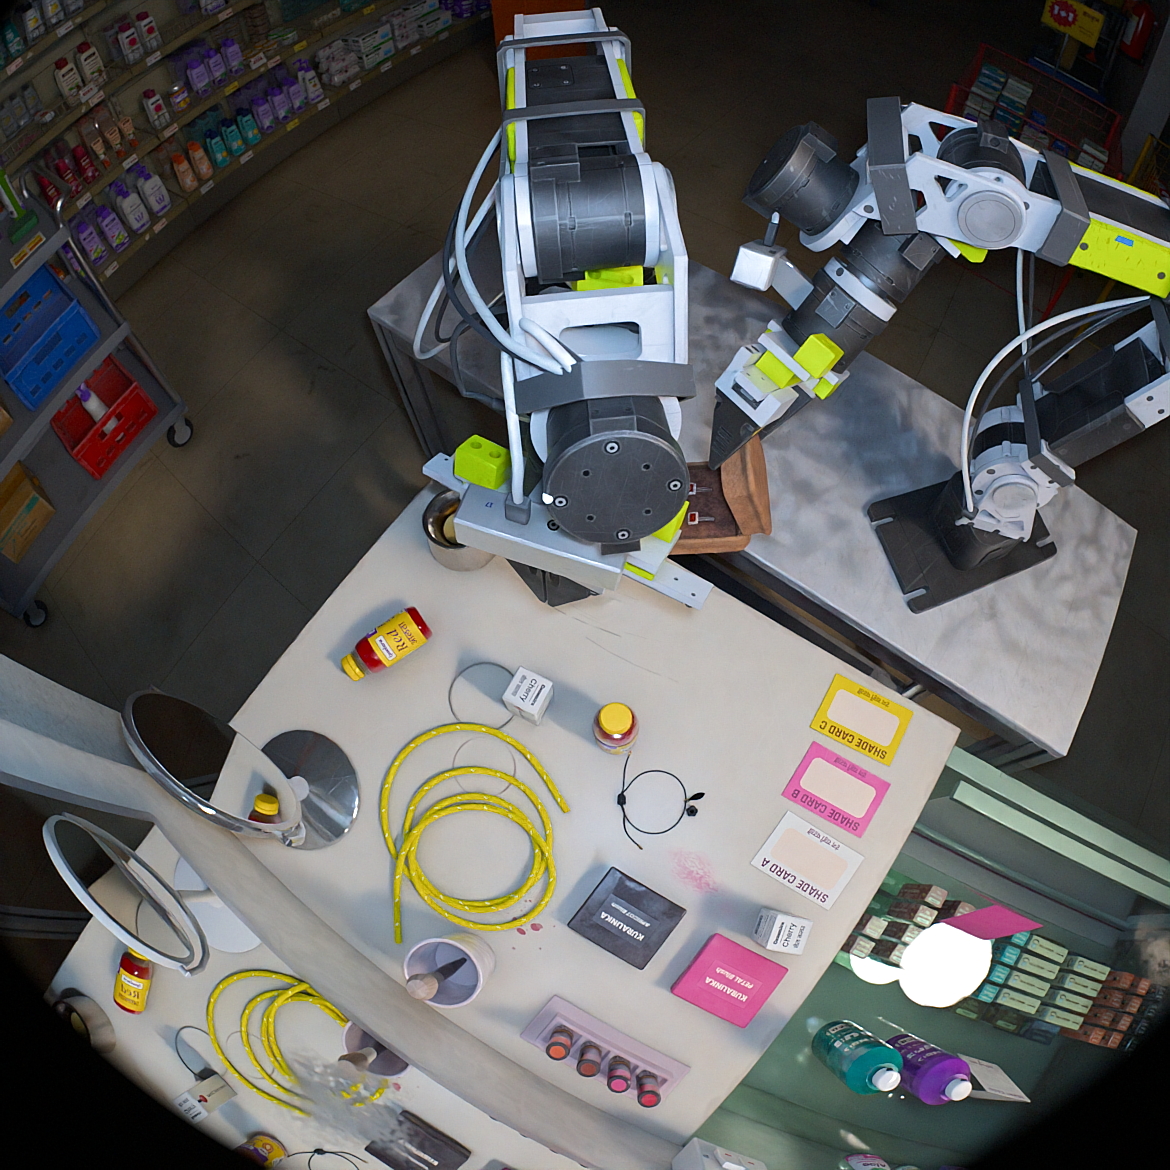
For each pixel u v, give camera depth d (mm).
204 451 1866
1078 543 685
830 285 439
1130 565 1649
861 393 788
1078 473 1809
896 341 2053
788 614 1359
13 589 1453
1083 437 463
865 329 445
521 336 297
